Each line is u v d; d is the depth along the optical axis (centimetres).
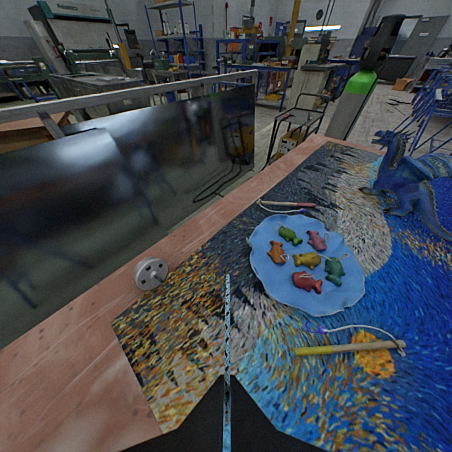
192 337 29.0
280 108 422.7
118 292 34.4
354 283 34.7
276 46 564.8
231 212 50.9
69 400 23.9
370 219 48.5
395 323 30.3
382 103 491.1
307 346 28.0
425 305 32.4
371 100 519.3
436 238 43.7
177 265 38.6
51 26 473.5
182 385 24.9
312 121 171.0
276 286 33.6
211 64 672.3
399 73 688.2
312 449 5.0
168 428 22.1
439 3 620.9
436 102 180.9
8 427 22.2
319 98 402.7
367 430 21.9
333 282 34.7
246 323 30.4
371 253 40.6
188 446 5.1
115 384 25.0
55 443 21.3
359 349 26.4
